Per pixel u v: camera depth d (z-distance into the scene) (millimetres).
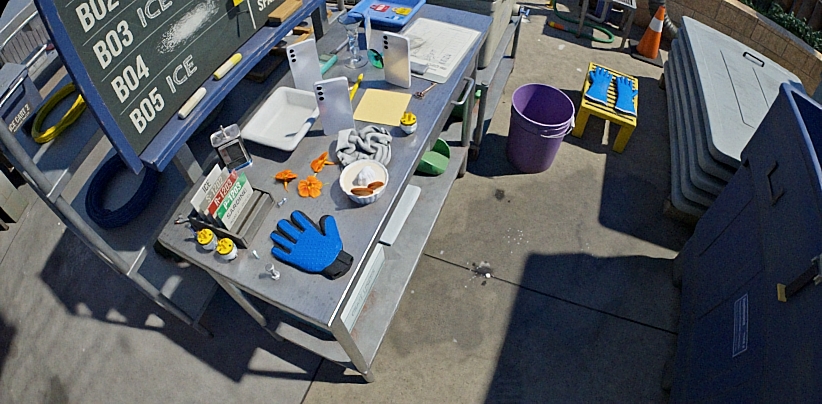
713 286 1239
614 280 1736
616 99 2063
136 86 688
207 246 805
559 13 3025
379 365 1551
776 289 803
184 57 795
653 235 1862
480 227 1898
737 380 866
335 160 971
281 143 938
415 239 1599
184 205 903
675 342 1550
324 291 789
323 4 1295
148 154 769
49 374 1367
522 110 2043
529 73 2533
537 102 2009
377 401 1469
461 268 1786
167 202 1179
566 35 2827
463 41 1238
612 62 2657
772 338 751
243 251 836
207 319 1634
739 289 1043
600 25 2959
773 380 676
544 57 2643
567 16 3004
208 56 870
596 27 2900
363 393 1486
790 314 702
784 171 873
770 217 921
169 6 684
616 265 1778
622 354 1543
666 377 1416
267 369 1526
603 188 2022
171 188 1210
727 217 1250
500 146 2172
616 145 2121
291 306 770
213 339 1584
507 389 1490
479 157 2129
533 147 1902
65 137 790
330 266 793
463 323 1648
